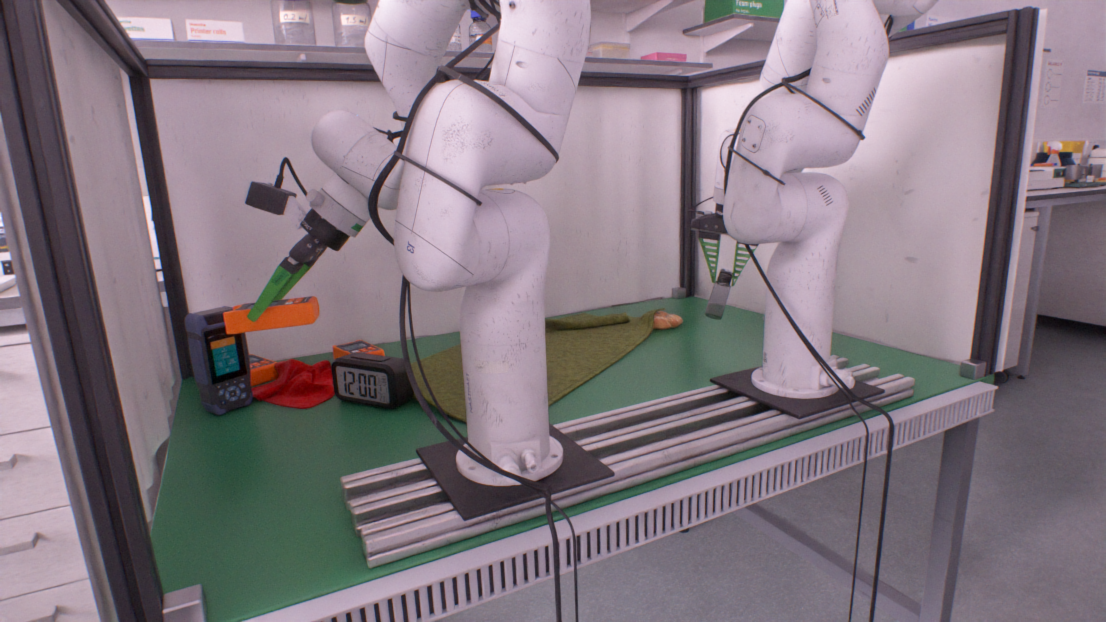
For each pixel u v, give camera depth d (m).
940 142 1.086
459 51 1.800
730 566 1.711
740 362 1.165
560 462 0.716
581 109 1.517
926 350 1.162
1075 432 2.409
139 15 1.743
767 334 0.921
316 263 1.306
